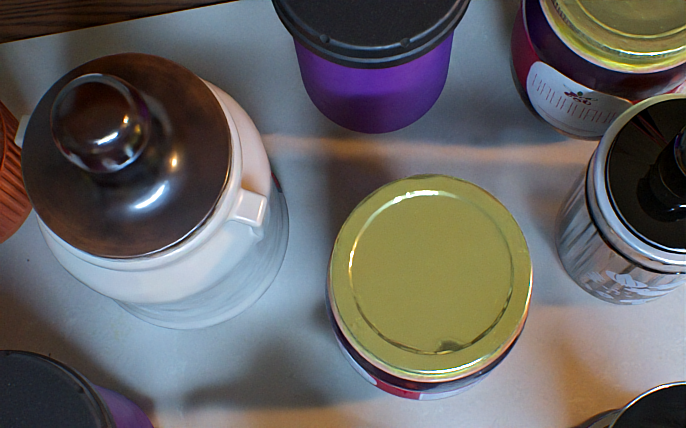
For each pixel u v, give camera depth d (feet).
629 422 1.424
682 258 1.459
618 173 1.465
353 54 1.461
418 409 1.804
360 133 1.893
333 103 1.746
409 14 1.447
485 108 1.895
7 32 1.959
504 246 1.424
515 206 1.861
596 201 1.486
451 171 1.876
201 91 1.432
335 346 1.827
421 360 1.398
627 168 1.466
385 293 1.417
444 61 1.697
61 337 1.844
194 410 1.815
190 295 1.547
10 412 1.367
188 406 1.816
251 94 1.912
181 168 1.404
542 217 1.856
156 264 1.431
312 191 1.877
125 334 1.841
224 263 1.530
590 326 1.820
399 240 1.430
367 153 1.886
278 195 1.806
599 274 1.678
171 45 1.933
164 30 1.939
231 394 1.818
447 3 1.448
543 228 1.853
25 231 1.879
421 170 1.878
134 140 1.270
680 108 1.479
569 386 1.803
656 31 1.471
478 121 1.891
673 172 1.383
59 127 1.255
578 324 1.821
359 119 1.777
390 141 1.889
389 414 1.804
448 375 1.441
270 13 1.939
